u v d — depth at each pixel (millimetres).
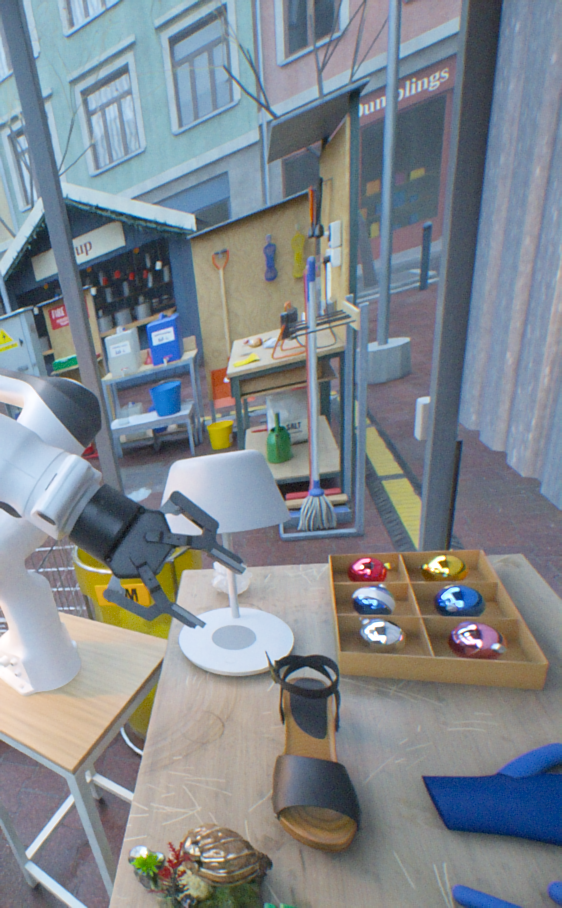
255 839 576
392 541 2350
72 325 1450
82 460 442
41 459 499
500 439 988
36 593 921
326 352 2554
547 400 821
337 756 633
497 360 961
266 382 2789
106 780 1541
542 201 805
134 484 4152
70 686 990
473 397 1088
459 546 2149
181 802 644
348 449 2672
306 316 2407
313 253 3799
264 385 2801
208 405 5659
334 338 2608
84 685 980
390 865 512
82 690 969
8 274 7517
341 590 870
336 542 2498
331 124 2611
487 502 2396
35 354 4830
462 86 931
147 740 749
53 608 965
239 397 2841
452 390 1166
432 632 743
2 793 1781
